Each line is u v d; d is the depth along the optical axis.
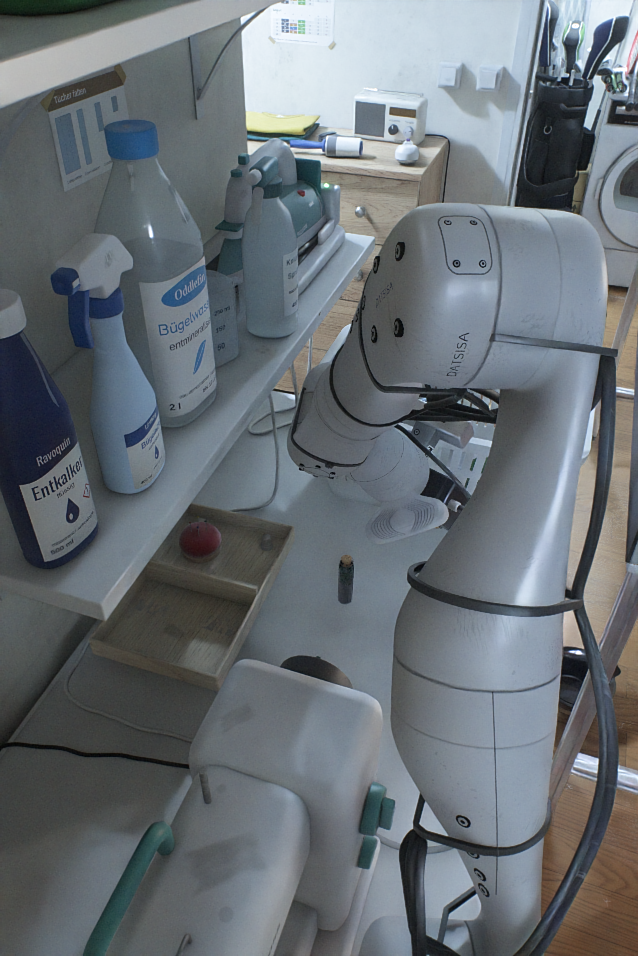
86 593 0.616
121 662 0.942
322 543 1.183
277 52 2.384
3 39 0.426
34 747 0.901
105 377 0.644
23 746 0.902
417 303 0.342
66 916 0.765
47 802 0.858
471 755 0.378
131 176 0.651
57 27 0.456
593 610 2.052
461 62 2.220
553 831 1.585
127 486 0.703
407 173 2.097
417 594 0.403
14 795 0.864
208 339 0.778
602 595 2.094
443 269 0.333
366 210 2.214
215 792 0.567
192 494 0.733
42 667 1.002
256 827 0.547
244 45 2.405
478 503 0.401
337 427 0.579
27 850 0.816
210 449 0.767
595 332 0.355
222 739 0.601
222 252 0.970
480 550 0.384
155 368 0.743
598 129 3.733
